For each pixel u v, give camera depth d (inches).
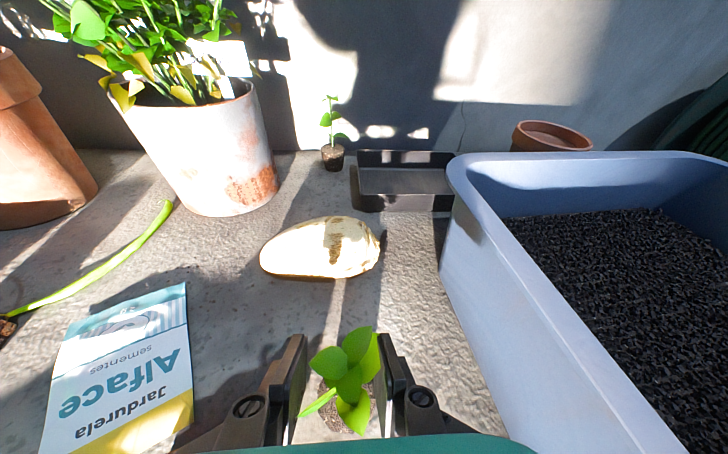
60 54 11.05
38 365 6.35
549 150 11.96
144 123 7.64
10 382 6.05
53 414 5.63
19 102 7.89
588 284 7.07
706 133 17.30
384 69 13.55
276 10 11.08
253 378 6.57
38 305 7.24
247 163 9.89
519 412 5.40
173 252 9.30
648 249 8.31
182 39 7.21
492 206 8.63
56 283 7.99
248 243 9.95
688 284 7.21
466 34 12.92
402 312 8.36
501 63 14.27
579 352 3.26
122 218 10.32
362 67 13.31
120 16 5.57
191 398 6.05
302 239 7.63
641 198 10.16
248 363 6.82
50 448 5.27
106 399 5.86
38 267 8.35
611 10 13.13
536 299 3.82
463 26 12.63
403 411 3.18
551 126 14.28
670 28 14.28
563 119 17.81
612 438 3.32
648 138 20.53
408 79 14.13
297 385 3.80
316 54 12.55
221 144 8.74
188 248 9.50
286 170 14.17
